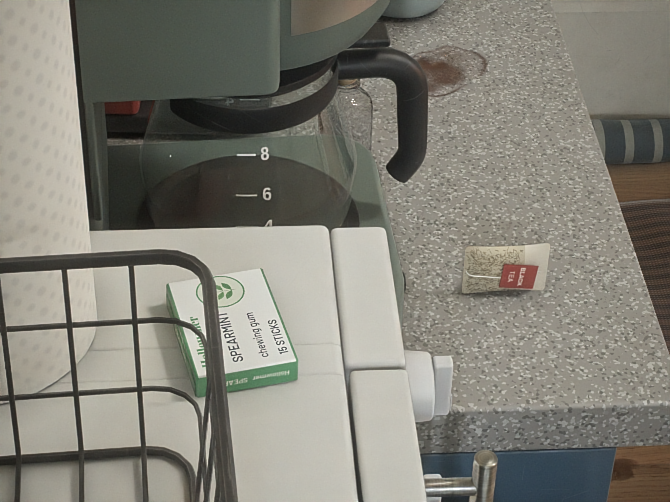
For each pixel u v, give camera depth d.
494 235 1.189
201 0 0.879
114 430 0.767
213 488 0.741
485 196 1.225
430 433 1.059
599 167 1.257
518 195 1.227
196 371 0.779
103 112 1.102
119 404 0.781
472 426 1.058
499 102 1.324
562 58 1.378
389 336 0.826
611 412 1.059
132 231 0.884
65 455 0.749
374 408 0.786
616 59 2.834
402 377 0.803
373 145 1.273
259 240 0.881
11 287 0.739
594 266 1.164
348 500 0.737
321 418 0.777
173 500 0.734
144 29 0.886
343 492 0.740
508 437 1.067
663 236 2.660
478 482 0.819
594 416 1.060
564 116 1.310
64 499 0.733
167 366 0.802
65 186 0.738
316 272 0.861
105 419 0.773
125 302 0.839
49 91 0.701
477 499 0.827
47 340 0.771
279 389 0.792
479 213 1.209
